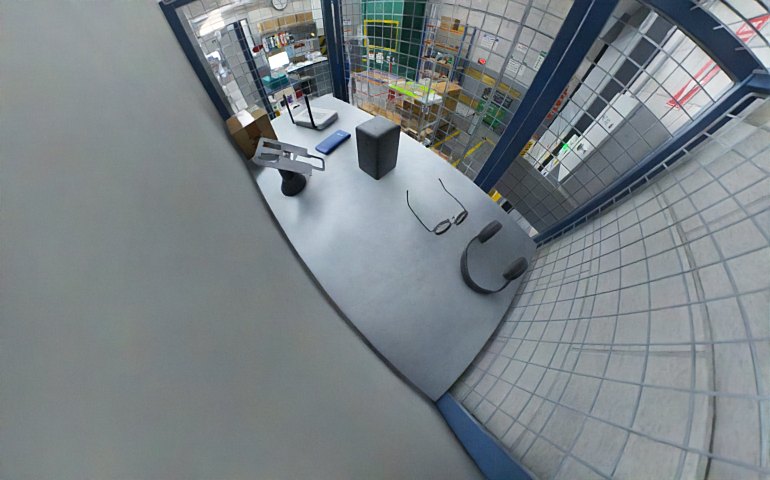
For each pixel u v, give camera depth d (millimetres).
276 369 75
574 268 289
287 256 332
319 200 487
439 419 216
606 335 120
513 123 378
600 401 67
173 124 94
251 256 162
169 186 69
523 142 363
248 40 2083
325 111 648
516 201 529
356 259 421
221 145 294
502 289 363
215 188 157
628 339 82
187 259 63
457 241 451
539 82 244
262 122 502
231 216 168
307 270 433
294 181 471
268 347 85
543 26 1113
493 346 381
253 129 492
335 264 413
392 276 407
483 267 422
